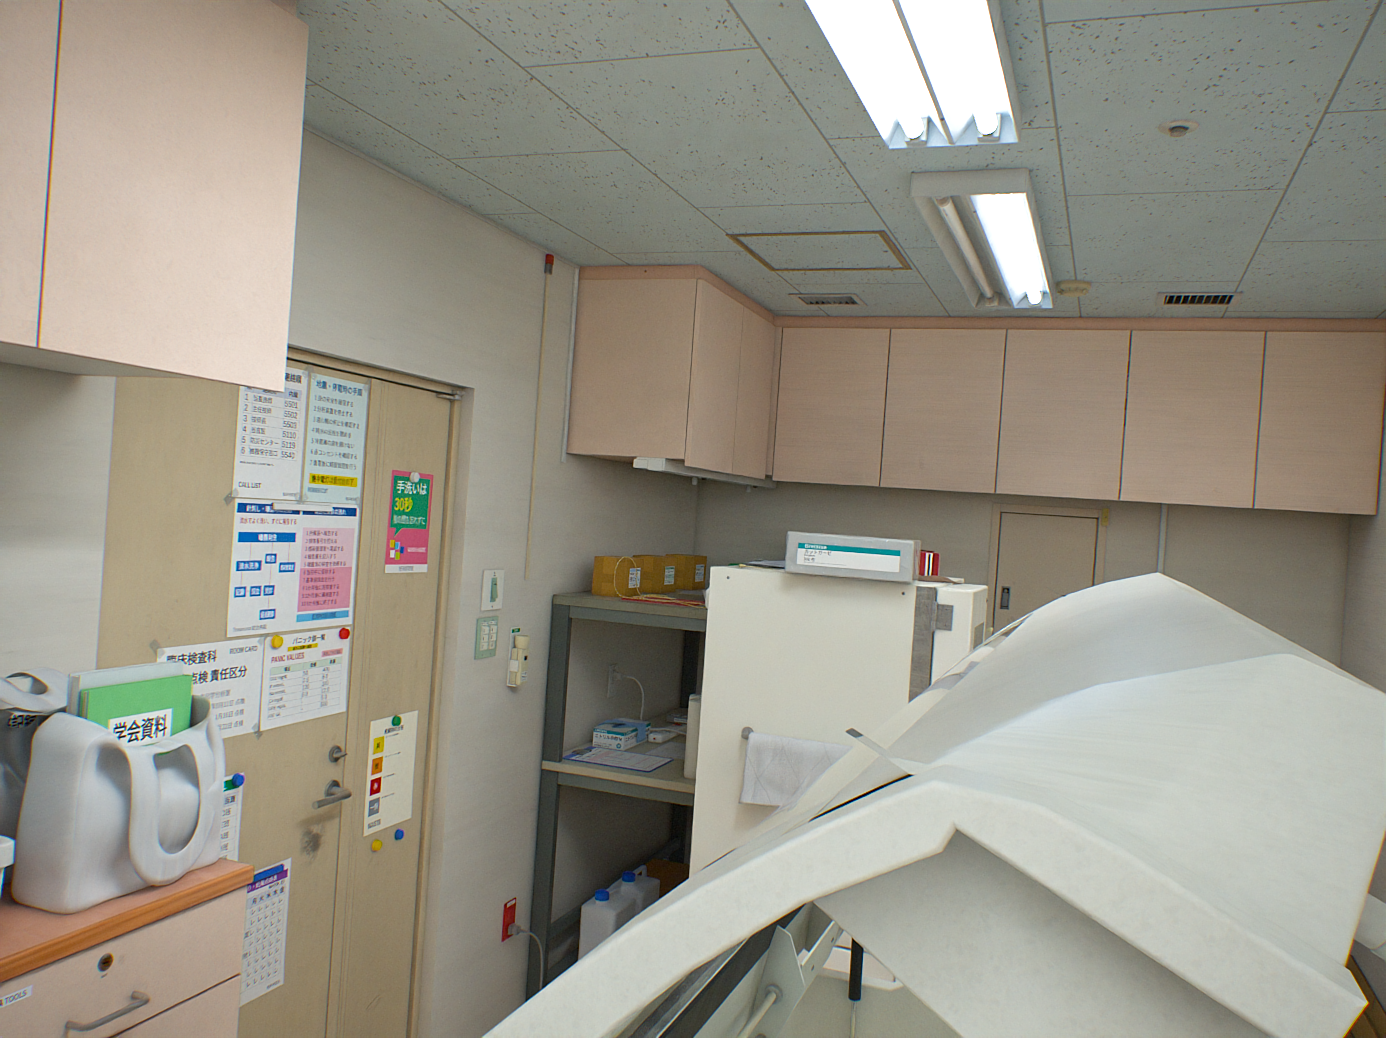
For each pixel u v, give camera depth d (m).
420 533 3.028
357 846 2.860
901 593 2.683
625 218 3.040
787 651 2.778
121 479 2.105
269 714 2.522
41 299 1.387
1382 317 3.614
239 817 2.455
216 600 2.350
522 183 2.774
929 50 1.751
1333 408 3.660
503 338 3.272
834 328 4.249
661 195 2.794
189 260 1.600
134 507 2.138
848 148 2.347
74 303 1.430
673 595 3.976
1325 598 4.044
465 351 3.087
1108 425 3.900
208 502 2.312
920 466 4.124
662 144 2.405
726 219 2.978
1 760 1.702
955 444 4.082
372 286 2.688
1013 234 2.751
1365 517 3.779
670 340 3.566
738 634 2.824
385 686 2.927
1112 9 1.654
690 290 3.546
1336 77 1.834
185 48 1.569
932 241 3.056
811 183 2.608
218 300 1.657
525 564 3.484
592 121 2.292
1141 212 2.655
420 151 2.573
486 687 3.312
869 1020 1.599
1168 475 3.829
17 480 1.851
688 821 4.877
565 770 3.625
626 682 4.289
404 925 3.081
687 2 1.728
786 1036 1.640
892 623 2.689
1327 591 4.043
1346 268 3.036
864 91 1.930
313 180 2.471
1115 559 4.295
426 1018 3.151
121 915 1.602
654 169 2.585
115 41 1.461
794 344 4.303
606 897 3.706
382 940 2.989
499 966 3.498
